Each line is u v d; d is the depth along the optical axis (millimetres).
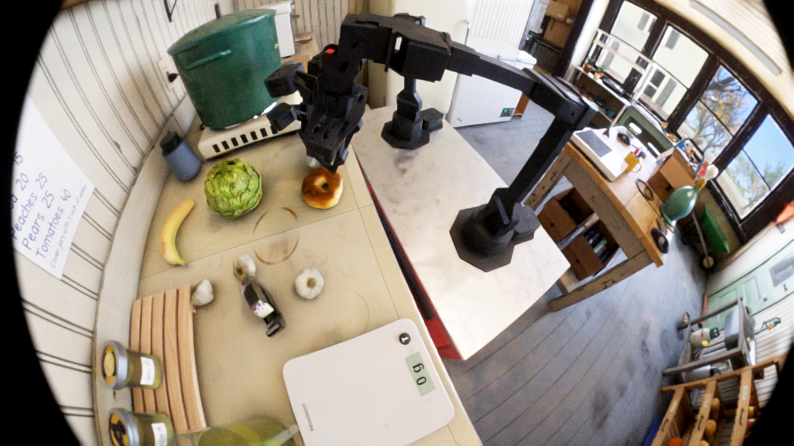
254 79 400
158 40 317
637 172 799
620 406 765
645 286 1345
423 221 627
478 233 535
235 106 402
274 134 510
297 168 484
